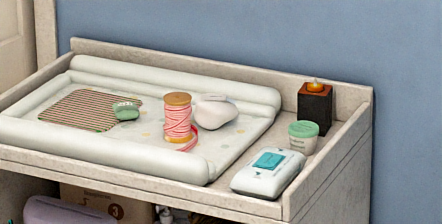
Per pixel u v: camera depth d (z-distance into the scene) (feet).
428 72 9.636
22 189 10.423
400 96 9.802
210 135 9.587
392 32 9.664
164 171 8.918
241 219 8.624
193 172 8.821
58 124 9.807
